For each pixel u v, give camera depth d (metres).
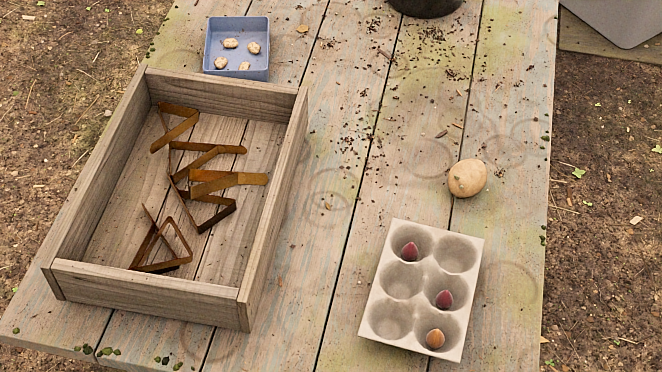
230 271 0.822
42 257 0.854
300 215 0.895
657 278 1.762
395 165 0.944
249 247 0.841
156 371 0.779
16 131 2.013
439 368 0.778
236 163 0.916
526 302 0.827
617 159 1.982
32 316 0.806
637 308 1.712
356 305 0.822
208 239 0.847
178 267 0.821
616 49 2.246
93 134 2.007
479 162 0.901
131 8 2.331
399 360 0.783
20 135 2.005
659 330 1.675
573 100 2.112
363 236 0.878
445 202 0.910
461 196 0.898
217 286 0.746
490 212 0.901
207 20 1.109
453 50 1.076
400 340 0.764
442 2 1.093
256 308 0.796
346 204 0.906
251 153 0.926
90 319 0.807
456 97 1.019
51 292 0.826
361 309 0.819
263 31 1.090
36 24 2.278
